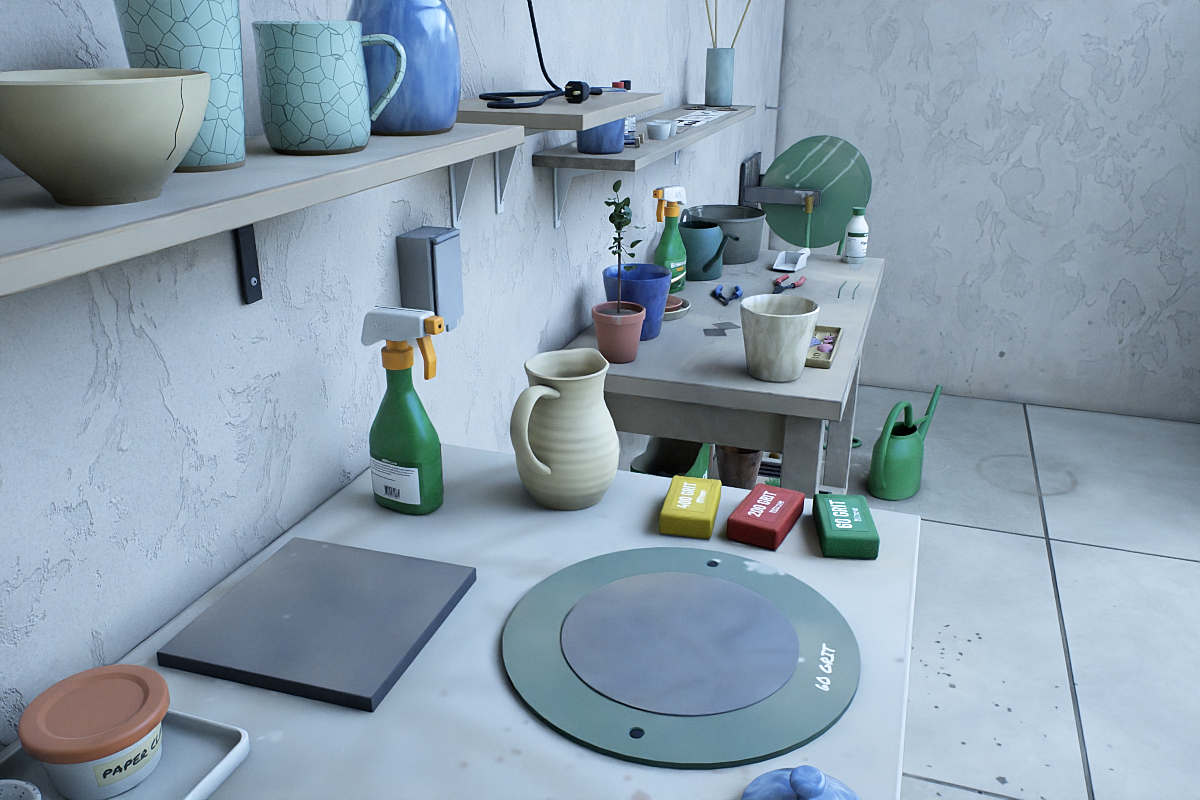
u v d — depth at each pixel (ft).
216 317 2.902
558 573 3.053
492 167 4.571
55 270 1.554
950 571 8.641
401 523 3.391
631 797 2.204
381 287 3.765
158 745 2.263
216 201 1.908
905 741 6.617
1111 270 11.528
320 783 2.244
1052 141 11.257
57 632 2.483
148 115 1.763
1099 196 11.297
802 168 10.205
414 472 3.367
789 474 5.251
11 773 2.245
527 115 3.656
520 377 5.215
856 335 5.923
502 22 4.484
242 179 2.162
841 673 2.592
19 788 2.100
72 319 2.409
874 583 3.038
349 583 2.949
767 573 3.055
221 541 3.048
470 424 4.688
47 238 1.591
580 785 2.240
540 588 2.973
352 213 3.515
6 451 2.277
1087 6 10.686
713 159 9.021
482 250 4.579
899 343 12.651
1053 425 11.722
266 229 3.070
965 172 11.677
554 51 5.111
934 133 11.639
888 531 3.345
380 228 3.706
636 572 3.059
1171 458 10.855
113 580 2.642
